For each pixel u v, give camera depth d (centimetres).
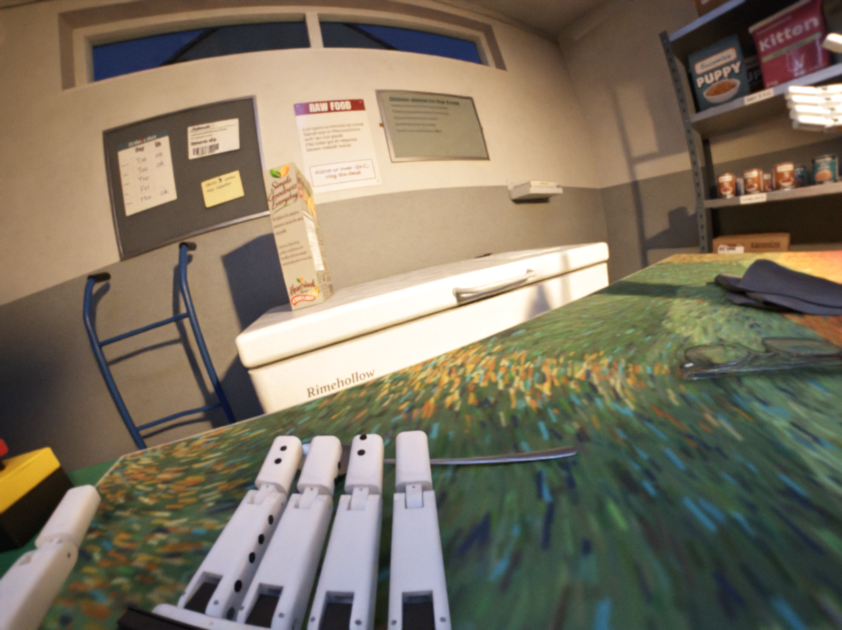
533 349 29.5
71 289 62.2
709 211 102.6
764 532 5.0
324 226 99.8
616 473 11.0
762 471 6.9
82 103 52.7
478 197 124.3
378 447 11.2
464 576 8.5
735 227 92.2
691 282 37.4
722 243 80.9
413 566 5.8
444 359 33.0
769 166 69.1
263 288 94.0
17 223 49.5
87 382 67.5
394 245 111.5
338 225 101.8
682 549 6.2
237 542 6.3
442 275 59.0
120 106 59.4
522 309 59.8
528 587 7.3
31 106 44.3
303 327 42.1
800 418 7.9
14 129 43.2
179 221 77.0
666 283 40.8
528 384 22.7
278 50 79.1
